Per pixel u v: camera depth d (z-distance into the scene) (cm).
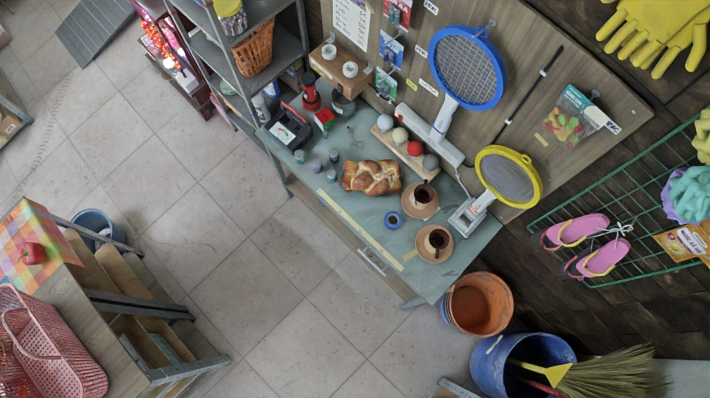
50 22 272.6
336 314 215.5
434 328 214.0
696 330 98.6
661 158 73.6
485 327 191.4
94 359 114.5
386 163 149.1
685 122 62.3
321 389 204.1
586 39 69.3
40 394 109.4
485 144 117.9
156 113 248.5
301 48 163.3
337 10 123.9
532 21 73.5
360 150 156.0
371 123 159.3
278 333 212.1
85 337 116.3
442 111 112.3
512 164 114.5
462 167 138.7
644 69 63.7
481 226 148.1
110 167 237.6
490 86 90.8
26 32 270.3
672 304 101.0
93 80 256.0
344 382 205.4
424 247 145.0
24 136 243.6
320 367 207.4
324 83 164.3
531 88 86.1
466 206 143.7
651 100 66.8
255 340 210.7
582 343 170.7
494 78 87.7
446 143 132.1
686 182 55.6
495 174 125.6
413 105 133.3
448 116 112.1
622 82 67.8
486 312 203.0
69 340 108.7
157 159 239.5
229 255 223.6
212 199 232.7
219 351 208.5
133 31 267.9
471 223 142.4
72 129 245.1
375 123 159.4
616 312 129.4
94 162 238.5
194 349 199.1
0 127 223.9
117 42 265.3
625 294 117.7
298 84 183.5
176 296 216.4
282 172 196.9
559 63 75.9
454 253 145.1
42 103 251.1
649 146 74.3
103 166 237.8
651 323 115.8
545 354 188.2
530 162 99.6
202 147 242.0
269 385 204.1
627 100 68.8
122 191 233.3
